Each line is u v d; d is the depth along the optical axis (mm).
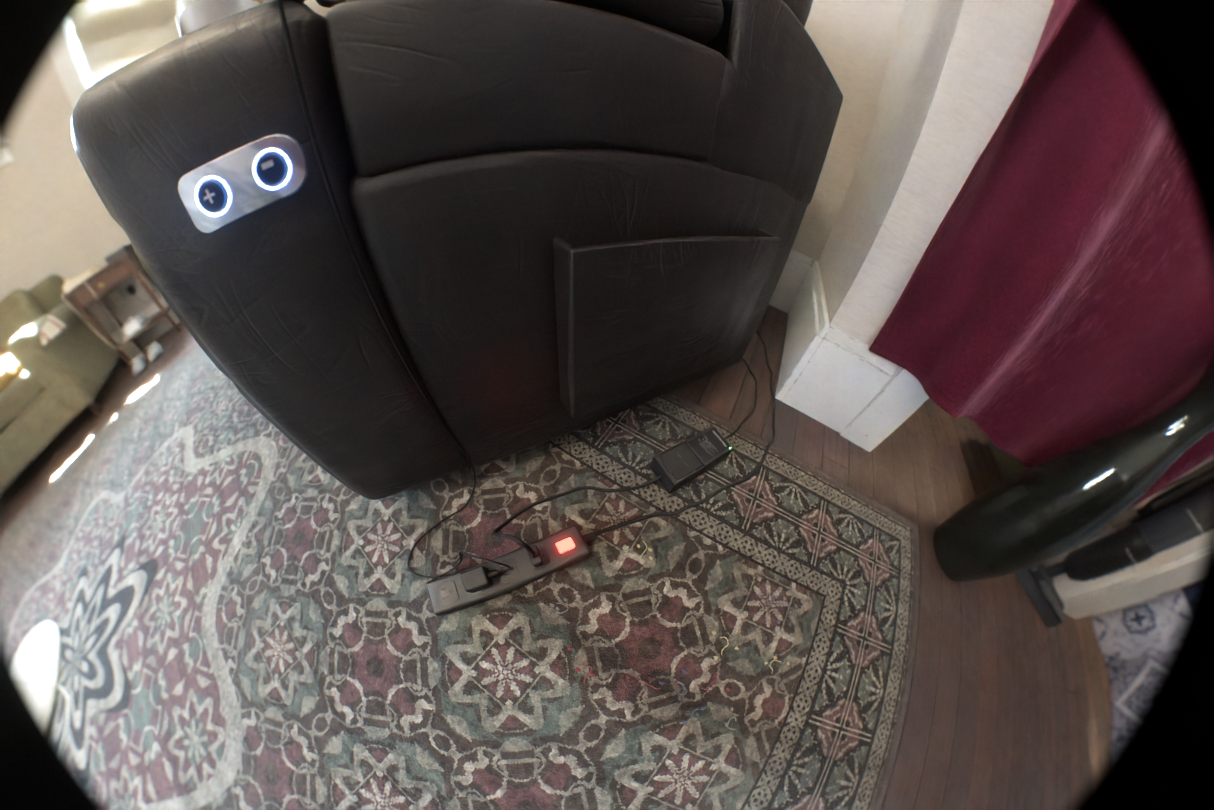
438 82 120
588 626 336
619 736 229
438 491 461
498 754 201
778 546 410
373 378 254
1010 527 193
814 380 562
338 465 298
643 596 367
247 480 401
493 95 143
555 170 207
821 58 177
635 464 522
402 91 114
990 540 225
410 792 140
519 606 350
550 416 447
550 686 275
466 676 271
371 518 410
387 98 112
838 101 233
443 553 390
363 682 232
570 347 310
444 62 112
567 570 391
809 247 790
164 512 278
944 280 282
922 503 436
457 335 277
